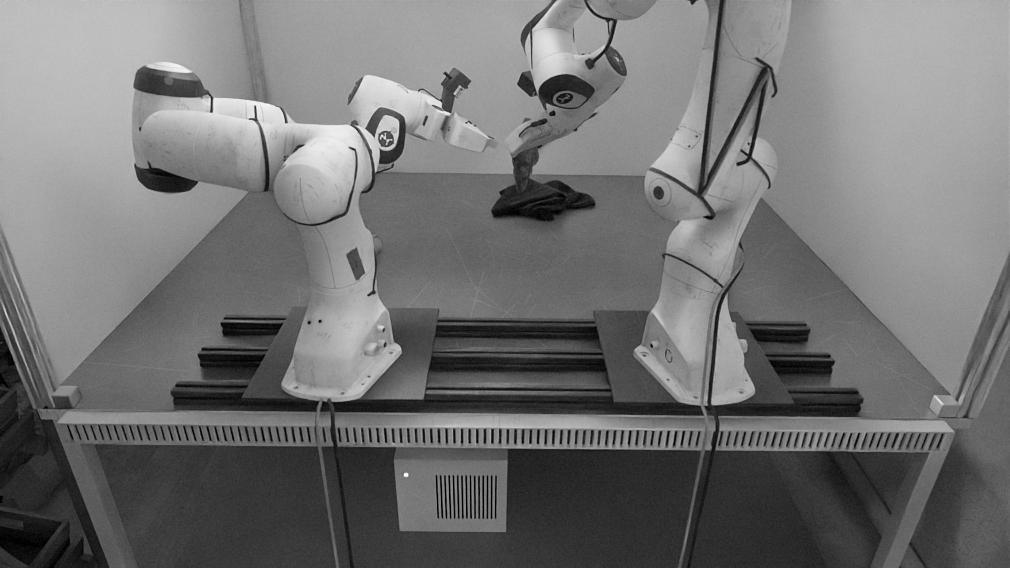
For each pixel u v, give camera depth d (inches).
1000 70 41.65
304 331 43.09
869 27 56.59
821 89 64.97
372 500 68.16
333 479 70.68
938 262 47.32
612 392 43.20
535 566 61.37
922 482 46.75
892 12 53.28
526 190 75.96
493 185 82.10
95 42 48.80
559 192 73.46
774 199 75.81
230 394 43.11
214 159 39.41
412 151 84.68
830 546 74.91
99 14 49.24
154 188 44.27
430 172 85.99
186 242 63.33
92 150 48.60
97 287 49.40
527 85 54.72
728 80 36.45
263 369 44.82
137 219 54.73
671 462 73.71
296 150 40.31
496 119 82.80
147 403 43.70
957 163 45.48
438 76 80.36
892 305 52.80
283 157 41.21
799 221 69.41
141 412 43.06
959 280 45.14
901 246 51.71
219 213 70.68
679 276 42.98
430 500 62.77
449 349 47.72
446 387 43.80
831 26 63.14
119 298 52.28
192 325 52.31
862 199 57.37
